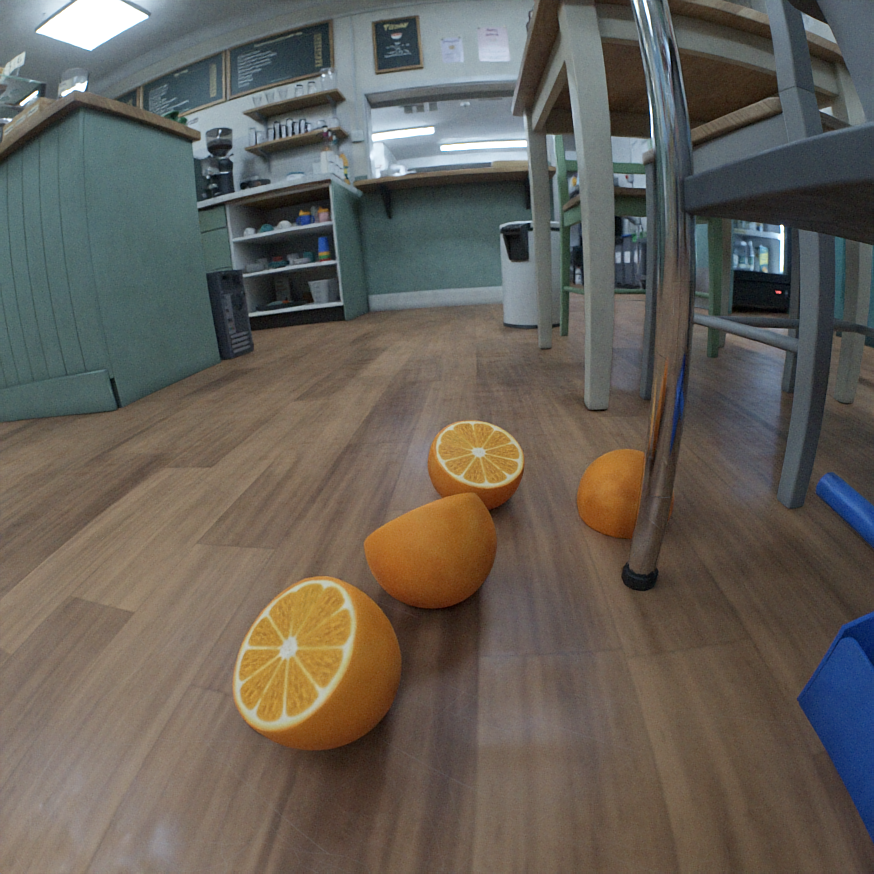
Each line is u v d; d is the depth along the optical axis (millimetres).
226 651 278
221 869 128
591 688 233
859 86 103
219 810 161
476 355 1221
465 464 414
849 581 256
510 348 1291
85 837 119
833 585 259
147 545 411
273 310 2577
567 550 370
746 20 384
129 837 130
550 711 222
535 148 1026
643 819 146
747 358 1035
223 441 708
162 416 902
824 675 162
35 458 704
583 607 301
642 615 284
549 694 234
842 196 100
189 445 702
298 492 514
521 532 404
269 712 178
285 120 2563
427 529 273
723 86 676
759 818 122
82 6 1175
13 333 964
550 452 569
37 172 772
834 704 147
